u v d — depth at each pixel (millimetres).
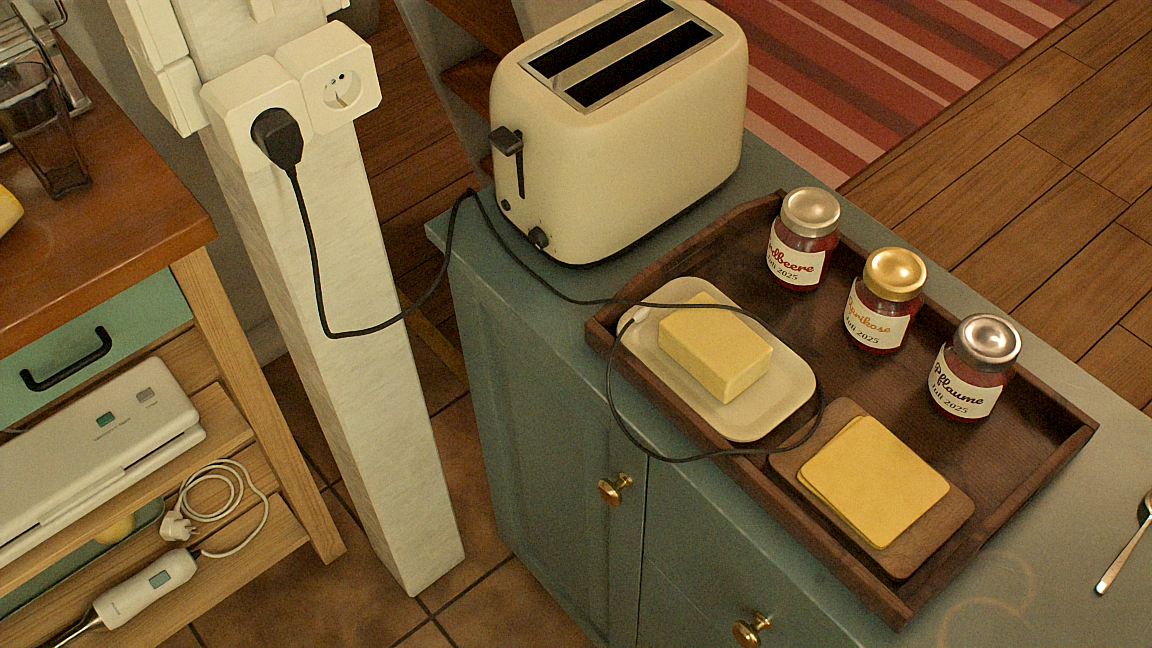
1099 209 2271
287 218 1016
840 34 2665
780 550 881
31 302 1033
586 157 954
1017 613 840
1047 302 2112
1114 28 2675
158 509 1726
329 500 1870
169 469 1390
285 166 879
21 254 1075
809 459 918
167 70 855
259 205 984
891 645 827
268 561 1669
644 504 1089
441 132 2474
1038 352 1002
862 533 865
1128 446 934
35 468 1314
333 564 1792
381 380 1293
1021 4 2734
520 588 1758
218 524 1712
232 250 1833
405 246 2249
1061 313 2094
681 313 977
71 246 1080
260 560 1670
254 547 1685
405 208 2320
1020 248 2205
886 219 2266
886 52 2616
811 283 1031
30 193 1131
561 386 1112
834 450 915
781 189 1102
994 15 2706
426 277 2193
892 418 953
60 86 1197
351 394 1269
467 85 1802
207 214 1104
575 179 972
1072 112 2472
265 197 980
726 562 991
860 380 980
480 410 1401
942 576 816
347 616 1733
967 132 2434
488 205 1142
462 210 1139
